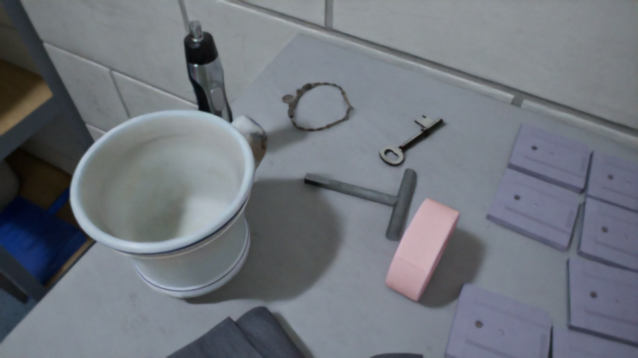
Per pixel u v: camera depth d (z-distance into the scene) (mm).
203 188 358
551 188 400
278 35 591
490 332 322
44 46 917
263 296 346
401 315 338
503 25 440
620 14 383
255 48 628
